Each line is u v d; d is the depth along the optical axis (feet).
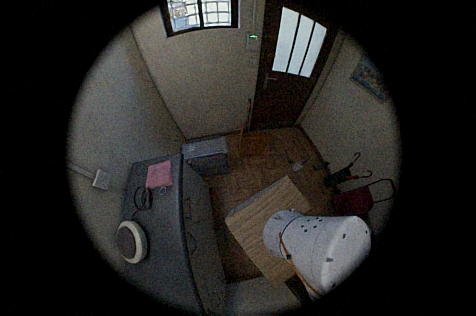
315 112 4.499
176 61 2.027
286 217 0.863
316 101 4.167
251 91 3.647
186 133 4.995
